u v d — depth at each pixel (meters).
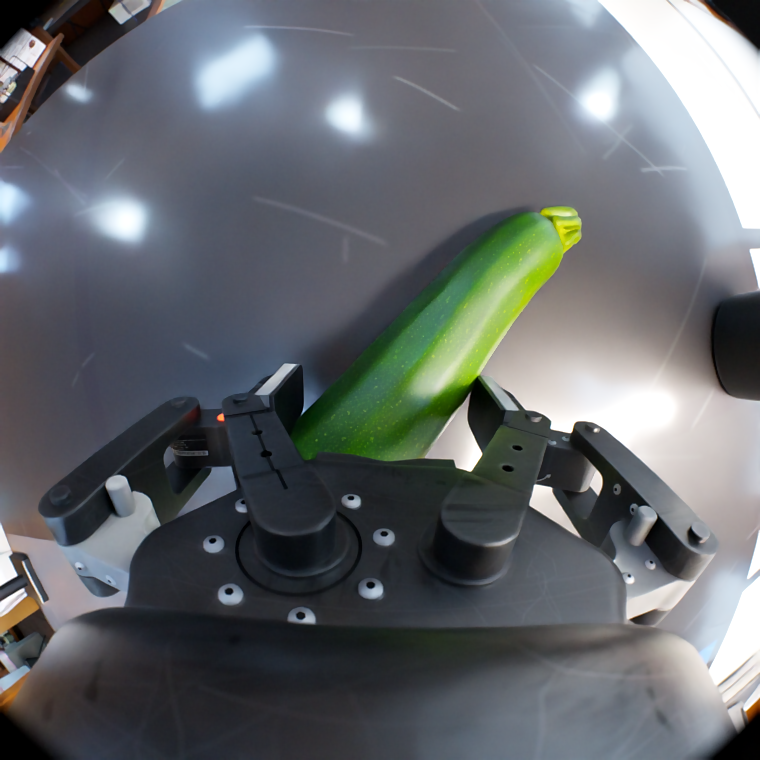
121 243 0.168
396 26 0.147
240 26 0.153
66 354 0.175
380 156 0.154
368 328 0.160
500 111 0.148
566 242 0.122
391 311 0.158
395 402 0.114
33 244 0.176
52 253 0.174
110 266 0.169
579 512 0.078
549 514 0.158
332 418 0.117
